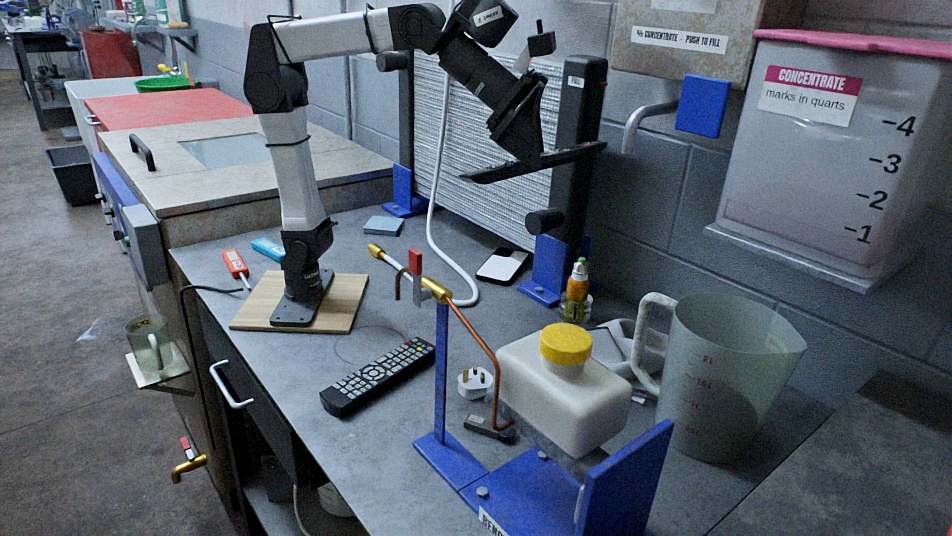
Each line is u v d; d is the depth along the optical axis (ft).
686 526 2.120
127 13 11.462
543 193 3.529
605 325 3.173
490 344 3.137
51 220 11.624
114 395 6.976
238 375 3.453
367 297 3.535
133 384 7.177
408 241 4.306
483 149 3.878
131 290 9.252
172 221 4.057
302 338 3.111
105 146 5.373
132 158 4.956
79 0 16.129
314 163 5.030
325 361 2.936
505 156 3.720
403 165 4.684
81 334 8.091
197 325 4.474
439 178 4.380
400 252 4.129
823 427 2.134
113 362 7.555
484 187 3.973
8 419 6.515
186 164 4.862
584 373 1.831
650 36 2.647
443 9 4.436
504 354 1.923
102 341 7.965
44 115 19.630
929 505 1.815
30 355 7.602
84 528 5.298
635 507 1.883
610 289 3.807
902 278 2.453
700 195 3.118
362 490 2.210
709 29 2.424
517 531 2.043
